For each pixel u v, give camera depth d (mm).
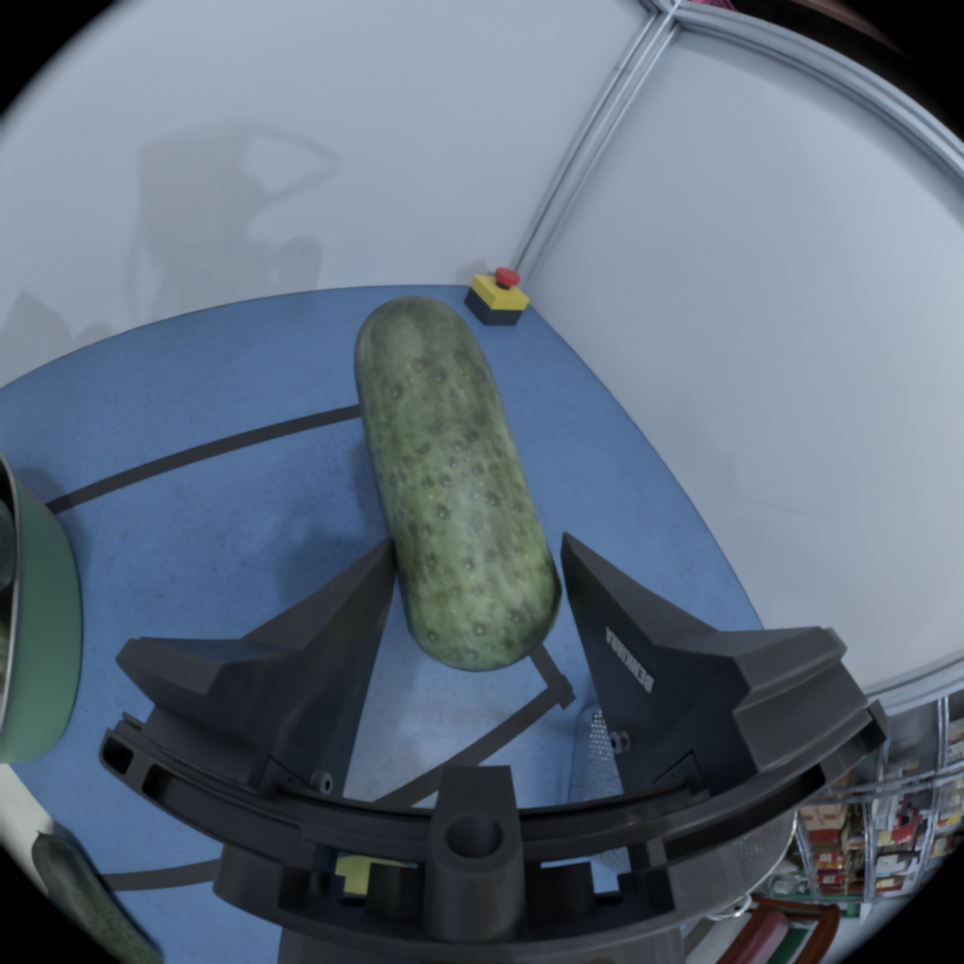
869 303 175
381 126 245
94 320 210
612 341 485
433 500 94
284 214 286
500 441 105
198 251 255
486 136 307
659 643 56
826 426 266
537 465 373
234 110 143
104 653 128
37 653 69
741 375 343
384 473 103
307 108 185
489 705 226
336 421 310
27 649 61
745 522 387
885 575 214
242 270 314
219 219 241
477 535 93
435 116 257
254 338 326
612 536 359
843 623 267
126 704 120
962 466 112
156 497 205
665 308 397
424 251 445
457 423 99
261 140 191
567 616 289
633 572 343
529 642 92
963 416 103
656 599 70
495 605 88
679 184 298
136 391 235
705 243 313
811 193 172
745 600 393
